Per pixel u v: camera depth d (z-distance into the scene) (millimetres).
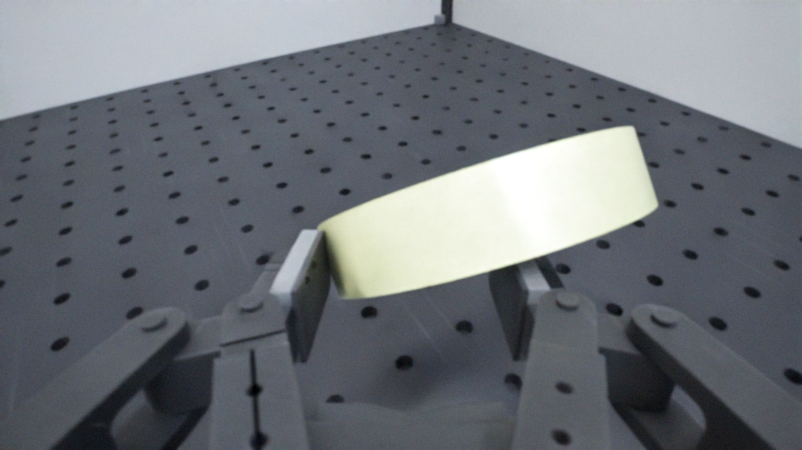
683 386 71
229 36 710
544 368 64
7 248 375
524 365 269
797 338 276
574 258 343
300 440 52
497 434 60
